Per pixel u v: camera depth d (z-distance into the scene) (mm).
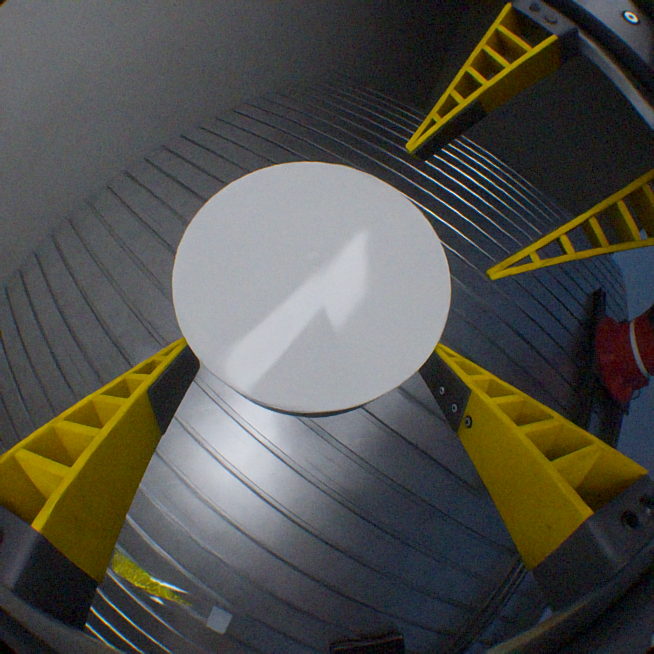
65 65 243
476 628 220
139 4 257
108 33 266
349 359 75
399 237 90
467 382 70
